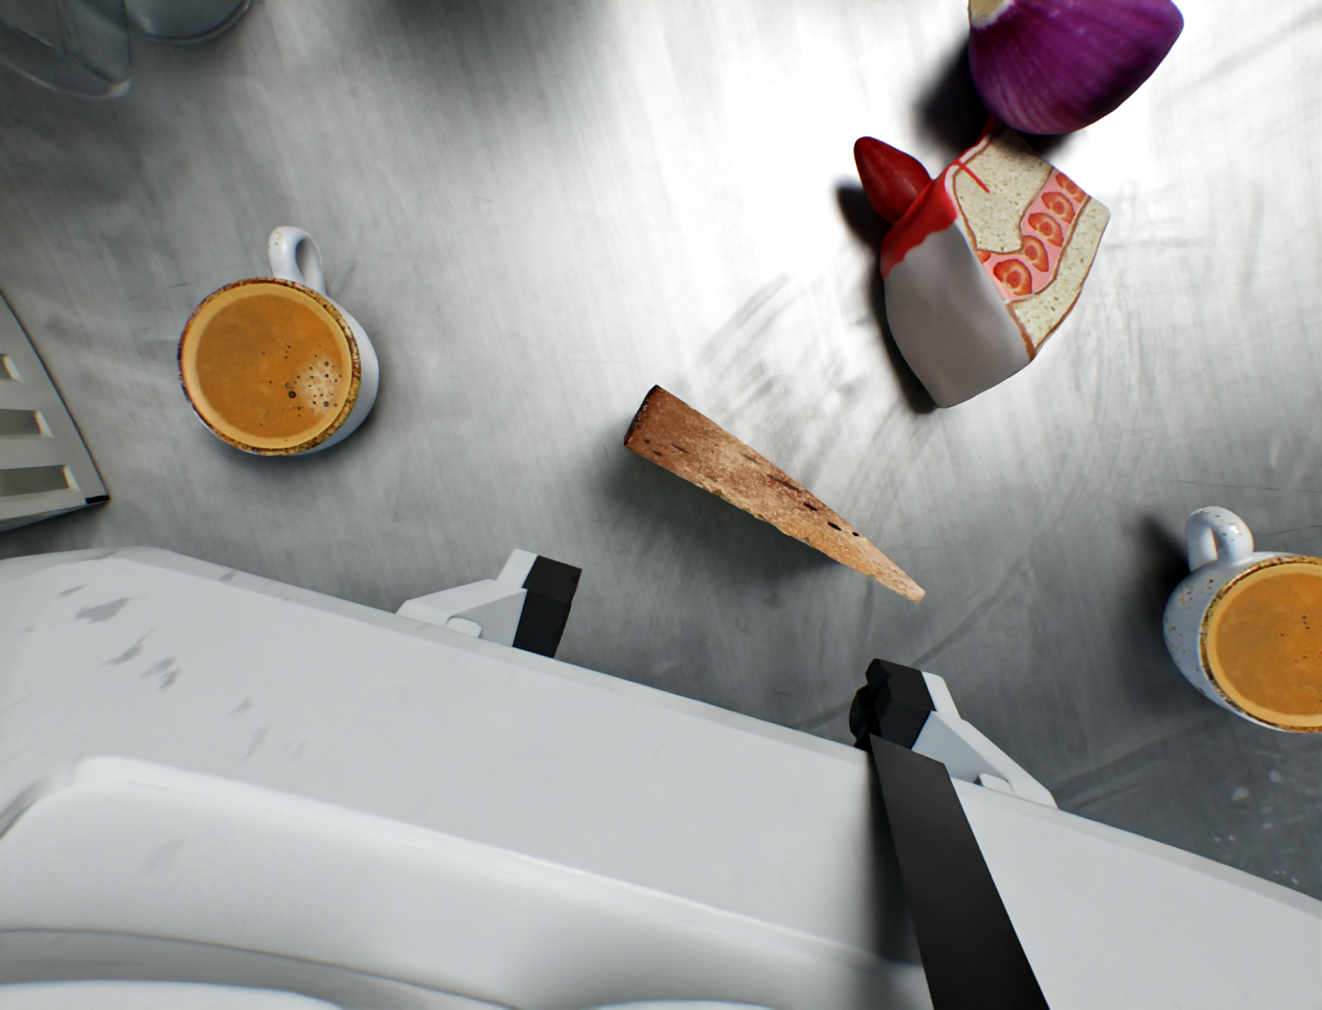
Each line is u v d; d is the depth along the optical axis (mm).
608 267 346
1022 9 278
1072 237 311
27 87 343
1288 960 114
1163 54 291
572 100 341
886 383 349
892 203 313
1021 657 357
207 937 75
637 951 85
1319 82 341
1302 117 341
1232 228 344
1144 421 350
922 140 342
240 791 86
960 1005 74
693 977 84
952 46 339
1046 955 99
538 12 339
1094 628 356
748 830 101
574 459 352
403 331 348
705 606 356
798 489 240
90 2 341
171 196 345
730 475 240
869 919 95
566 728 108
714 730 117
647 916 89
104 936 71
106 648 97
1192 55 340
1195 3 339
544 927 84
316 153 343
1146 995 100
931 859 97
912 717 160
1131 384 348
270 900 79
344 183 344
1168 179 343
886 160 311
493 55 340
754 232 345
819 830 105
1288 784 360
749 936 91
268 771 88
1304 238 344
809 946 91
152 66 342
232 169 344
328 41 340
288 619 111
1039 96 295
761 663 358
